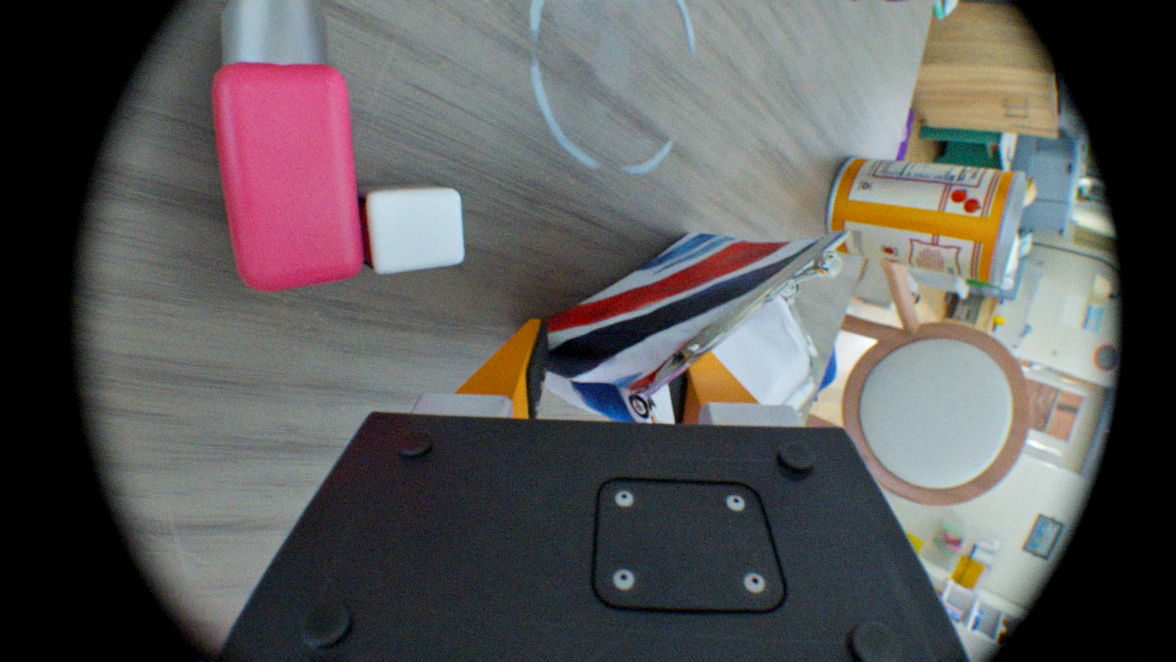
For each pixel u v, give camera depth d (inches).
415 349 5.84
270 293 4.59
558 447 3.06
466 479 2.80
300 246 3.75
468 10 5.06
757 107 9.04
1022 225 144.88
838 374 103.71
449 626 1.99
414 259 4.47
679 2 6.99
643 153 7.42
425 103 5.08
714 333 4.39
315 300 4.91
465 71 5.26
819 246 5.39
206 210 4.01
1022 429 34.41
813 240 6.00
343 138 3.75
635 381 5.54
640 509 2.62
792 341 7.30
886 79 12.85
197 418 4.39
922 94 84.76
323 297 4.96
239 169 3.31
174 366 4.14
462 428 3.21
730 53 8.10
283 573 2.16
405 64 4.82
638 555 2.36
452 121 5.34
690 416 4.73
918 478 37.68
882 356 41.12
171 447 4.26
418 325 5.78
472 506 2.62
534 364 5.15
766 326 7.57
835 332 15.10
